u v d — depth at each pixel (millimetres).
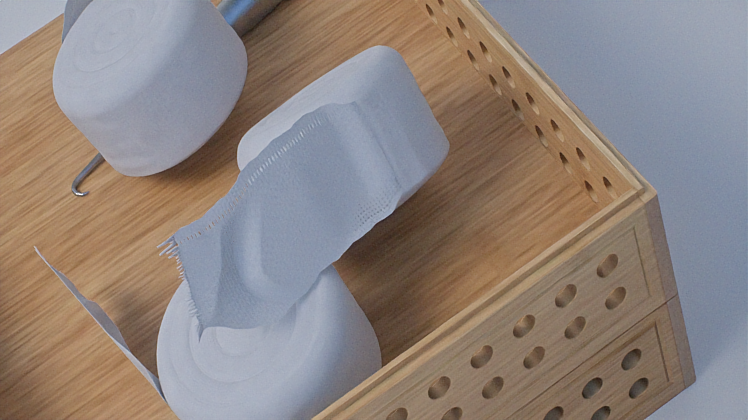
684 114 757
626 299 618
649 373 653
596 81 784
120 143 696
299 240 595
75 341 689
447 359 585
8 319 707
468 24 686
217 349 598
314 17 764
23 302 710
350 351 596
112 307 694
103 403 665
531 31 816
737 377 668
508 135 687
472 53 704
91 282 706
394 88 626
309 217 598
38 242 729
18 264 725
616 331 626
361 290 661
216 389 589
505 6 832
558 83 791
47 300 707
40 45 809
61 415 667
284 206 593
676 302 636
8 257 729
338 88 618
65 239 726
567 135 638
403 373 579
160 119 687
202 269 573
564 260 588
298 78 743
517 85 666
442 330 582
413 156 625
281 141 596
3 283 721
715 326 685
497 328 589
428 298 648
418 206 678
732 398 663
